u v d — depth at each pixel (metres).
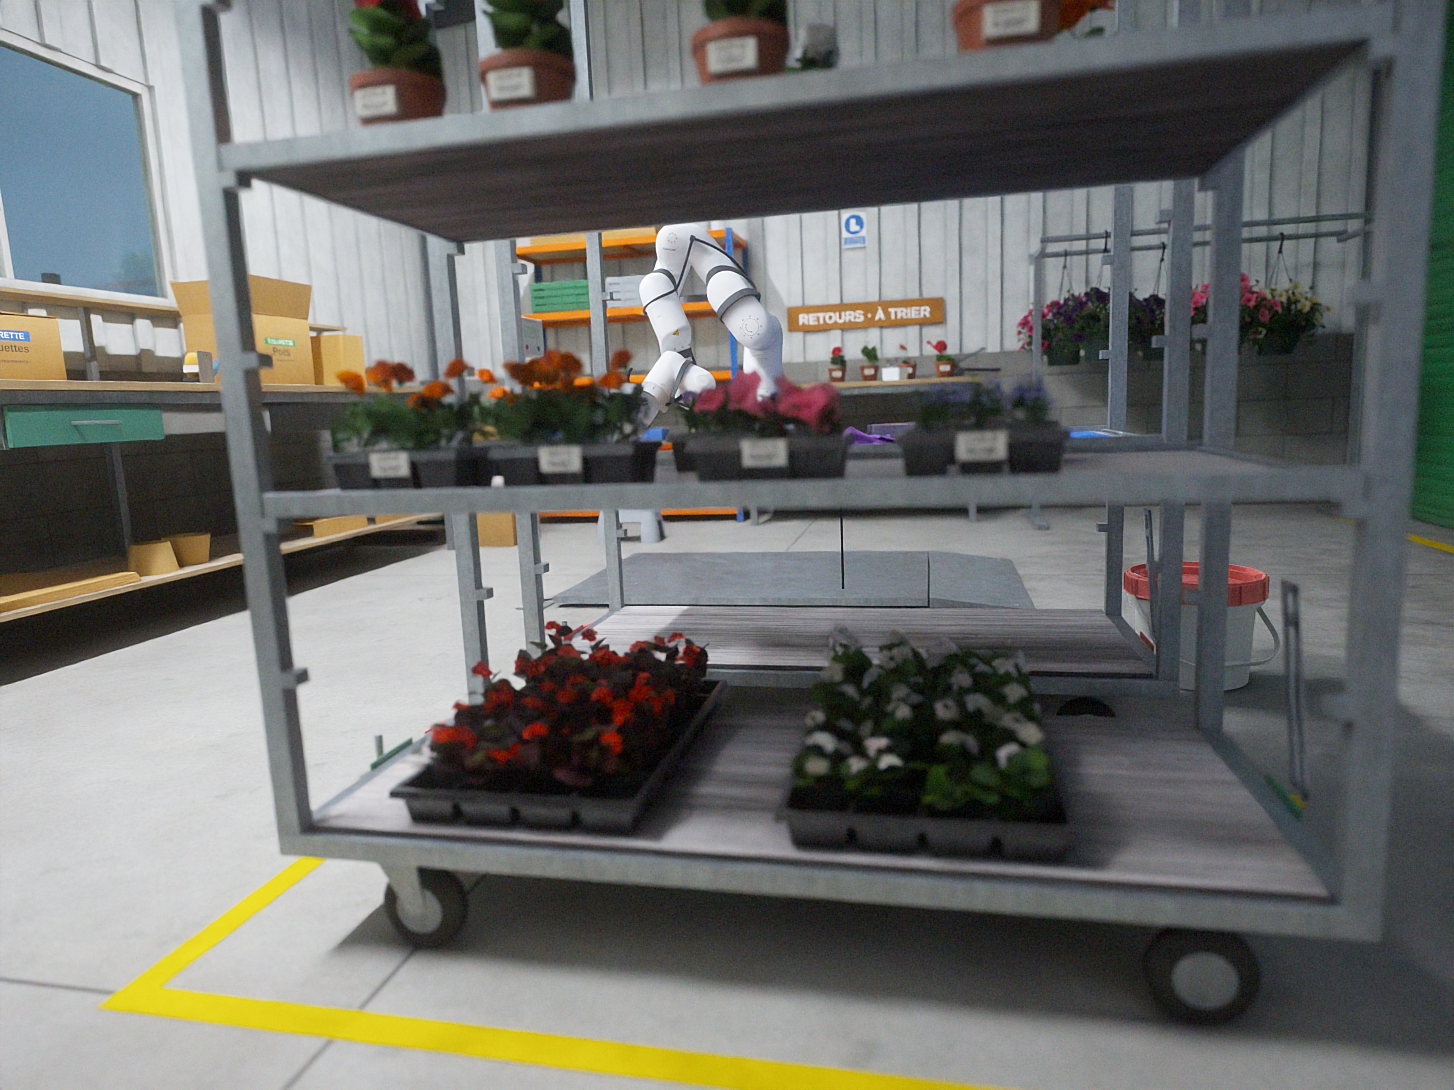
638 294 5.700
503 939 1.280
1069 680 1.762
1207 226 4.490
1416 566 3.511
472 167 1.154
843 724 1.231
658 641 1.605
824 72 0.937
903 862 1.070
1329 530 4.432
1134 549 4.144
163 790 1.860
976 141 1.135
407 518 4.735
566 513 5.951
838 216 5.779
